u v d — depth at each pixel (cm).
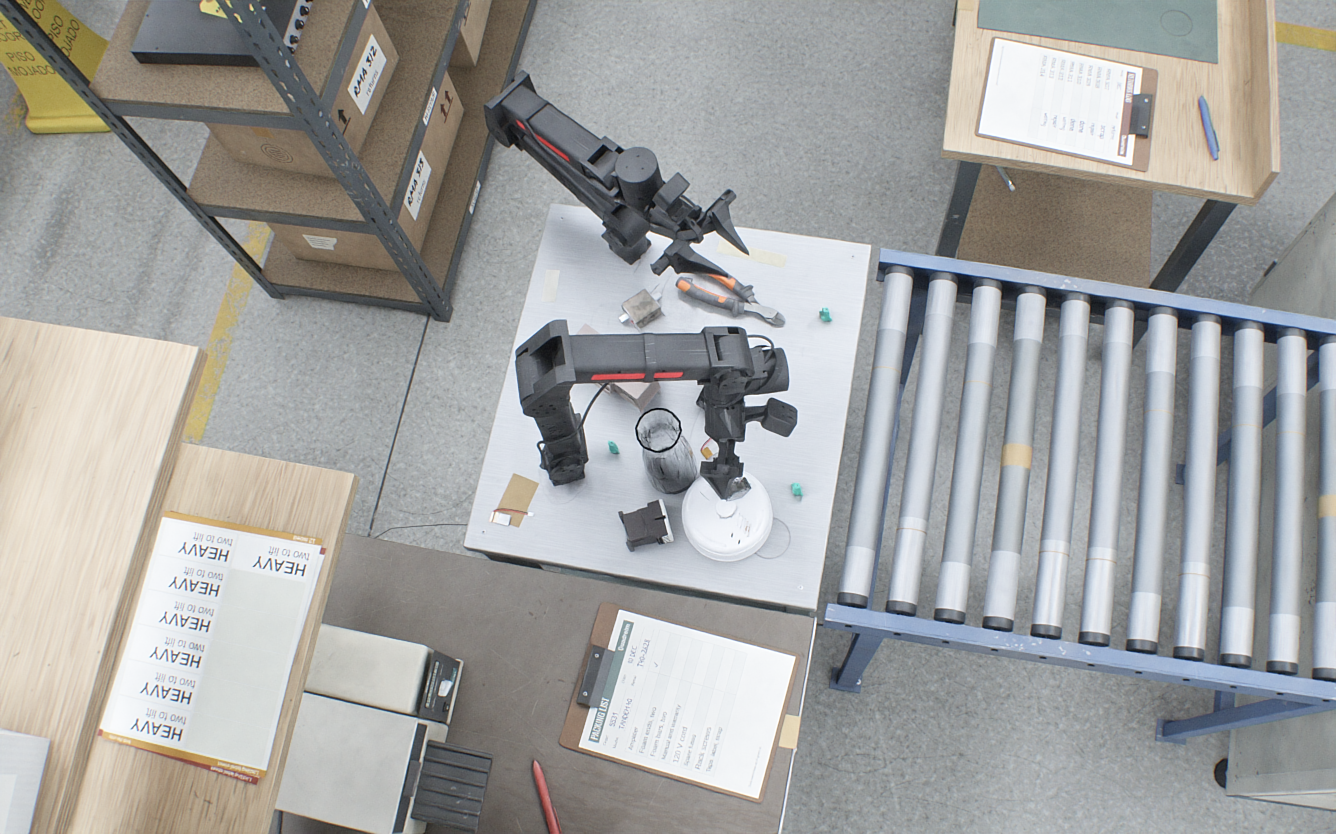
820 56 306.1
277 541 129.8
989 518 261.9
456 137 295.8
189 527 131.3
